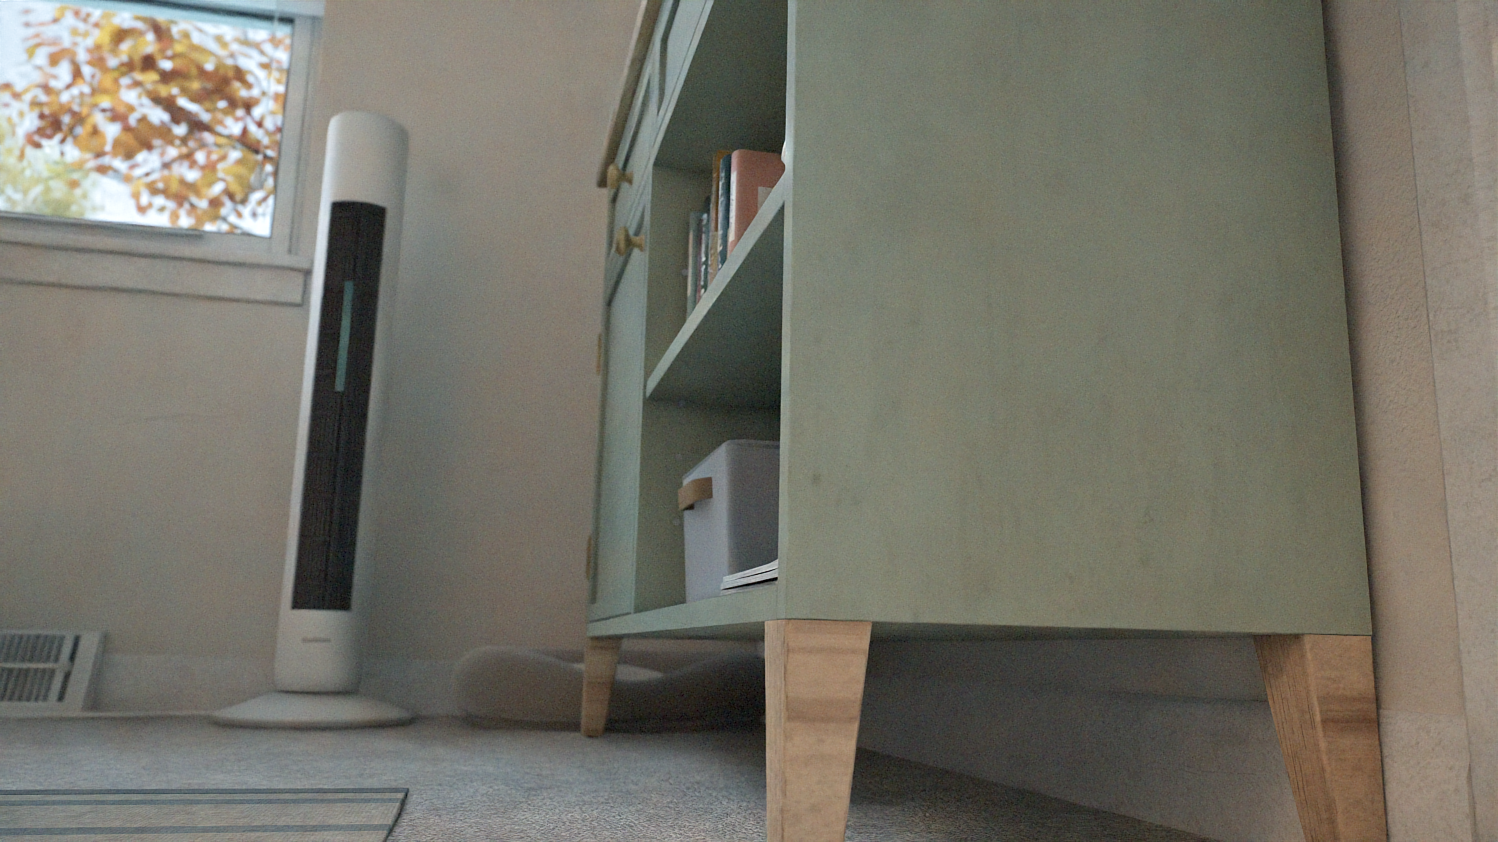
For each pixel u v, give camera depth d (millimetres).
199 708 1857
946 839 742
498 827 751
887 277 612
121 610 1870
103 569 1875
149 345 1954
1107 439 624
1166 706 843
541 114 2192
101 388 1924
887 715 1385
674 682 1655
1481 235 592
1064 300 634
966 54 648
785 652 563
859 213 615
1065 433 619
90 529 1881
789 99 629
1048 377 623
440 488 2021
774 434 1181
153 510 1908
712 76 1014
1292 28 706
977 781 1095
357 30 2139
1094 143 657
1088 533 611
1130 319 641
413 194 2106
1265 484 642
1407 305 656
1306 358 664
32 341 1913
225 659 1886
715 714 1673
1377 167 685
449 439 2040
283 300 2003
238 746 1292
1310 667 628
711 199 1095
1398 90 673
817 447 585
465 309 2090
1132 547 616
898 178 624
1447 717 605
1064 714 980
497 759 1207
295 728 1567
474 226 2122
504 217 2138
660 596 1124
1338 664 632
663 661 1917
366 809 784
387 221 1810
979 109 644
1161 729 840
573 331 2128
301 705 1611
